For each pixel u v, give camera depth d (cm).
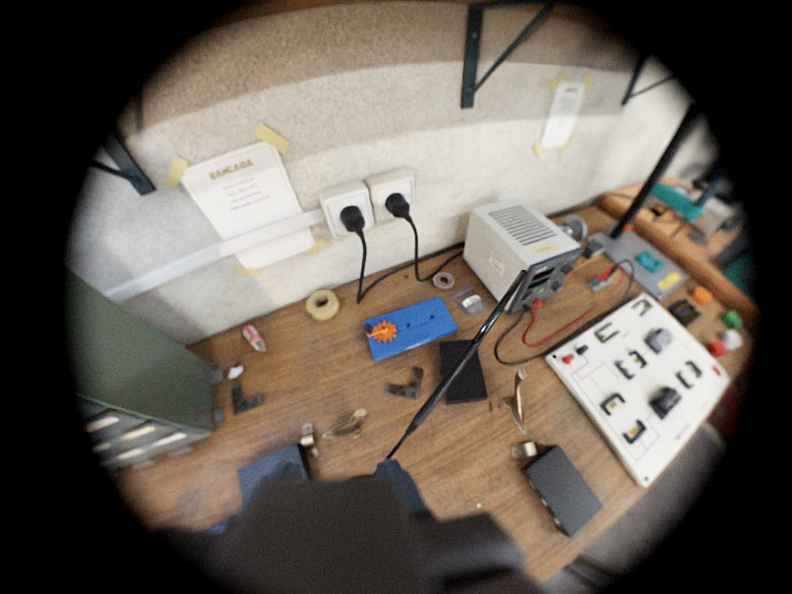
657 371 38.4
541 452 34.2
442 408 39.6
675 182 79.7
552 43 32.5
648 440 31.7
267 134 28.8
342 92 29.1
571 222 56.6
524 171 54.4
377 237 52.0
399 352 45.6
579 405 38.0
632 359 40.4
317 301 52.9
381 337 45.1
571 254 39.5
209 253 36.1
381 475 5.0
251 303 49.9
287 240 42.6
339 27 22.9
